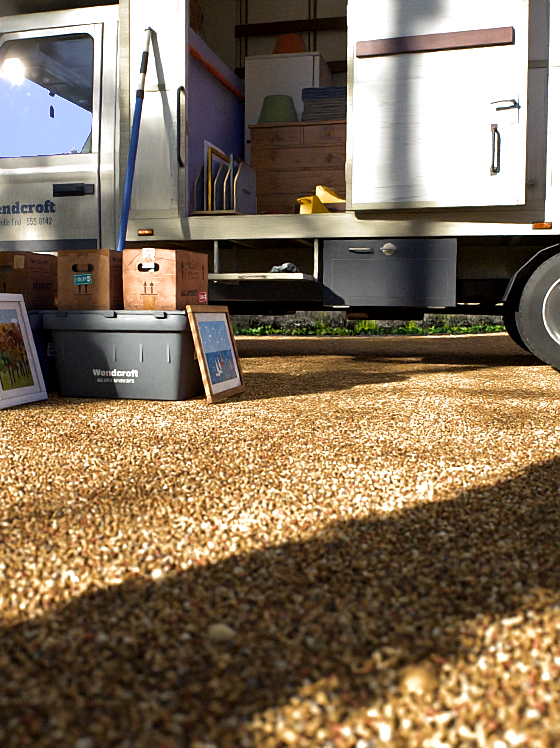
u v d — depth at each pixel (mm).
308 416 2450
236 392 3015
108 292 2852
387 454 1805
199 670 717
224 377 2937
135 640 778
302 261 4999
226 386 2937
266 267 5058
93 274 2855
